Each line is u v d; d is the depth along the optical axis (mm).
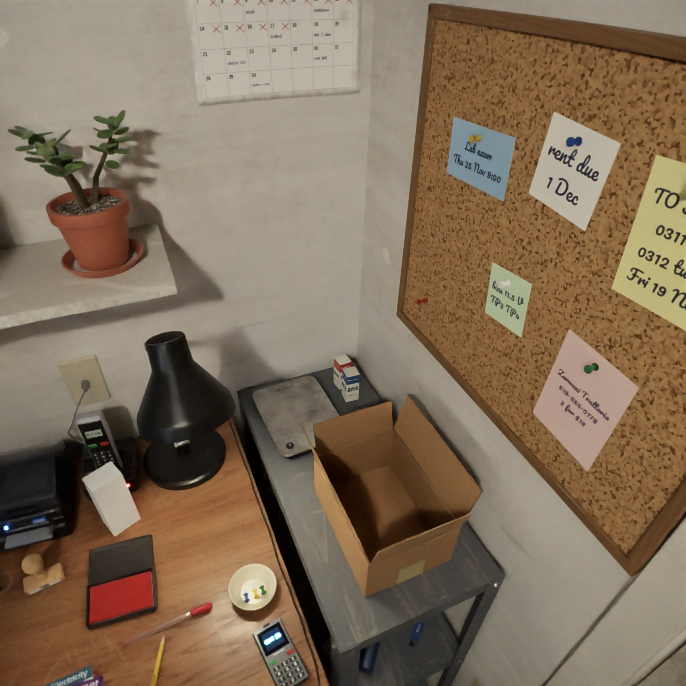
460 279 721
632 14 406
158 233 810
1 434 953
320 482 855
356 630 720
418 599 759
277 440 964
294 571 1137
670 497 471
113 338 934
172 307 948
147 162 780
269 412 1024
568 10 462
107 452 929
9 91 652
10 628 756
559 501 646
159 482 974
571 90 470
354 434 870
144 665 725
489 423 758
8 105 661
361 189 965
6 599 792
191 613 779
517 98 536
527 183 554
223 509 946
